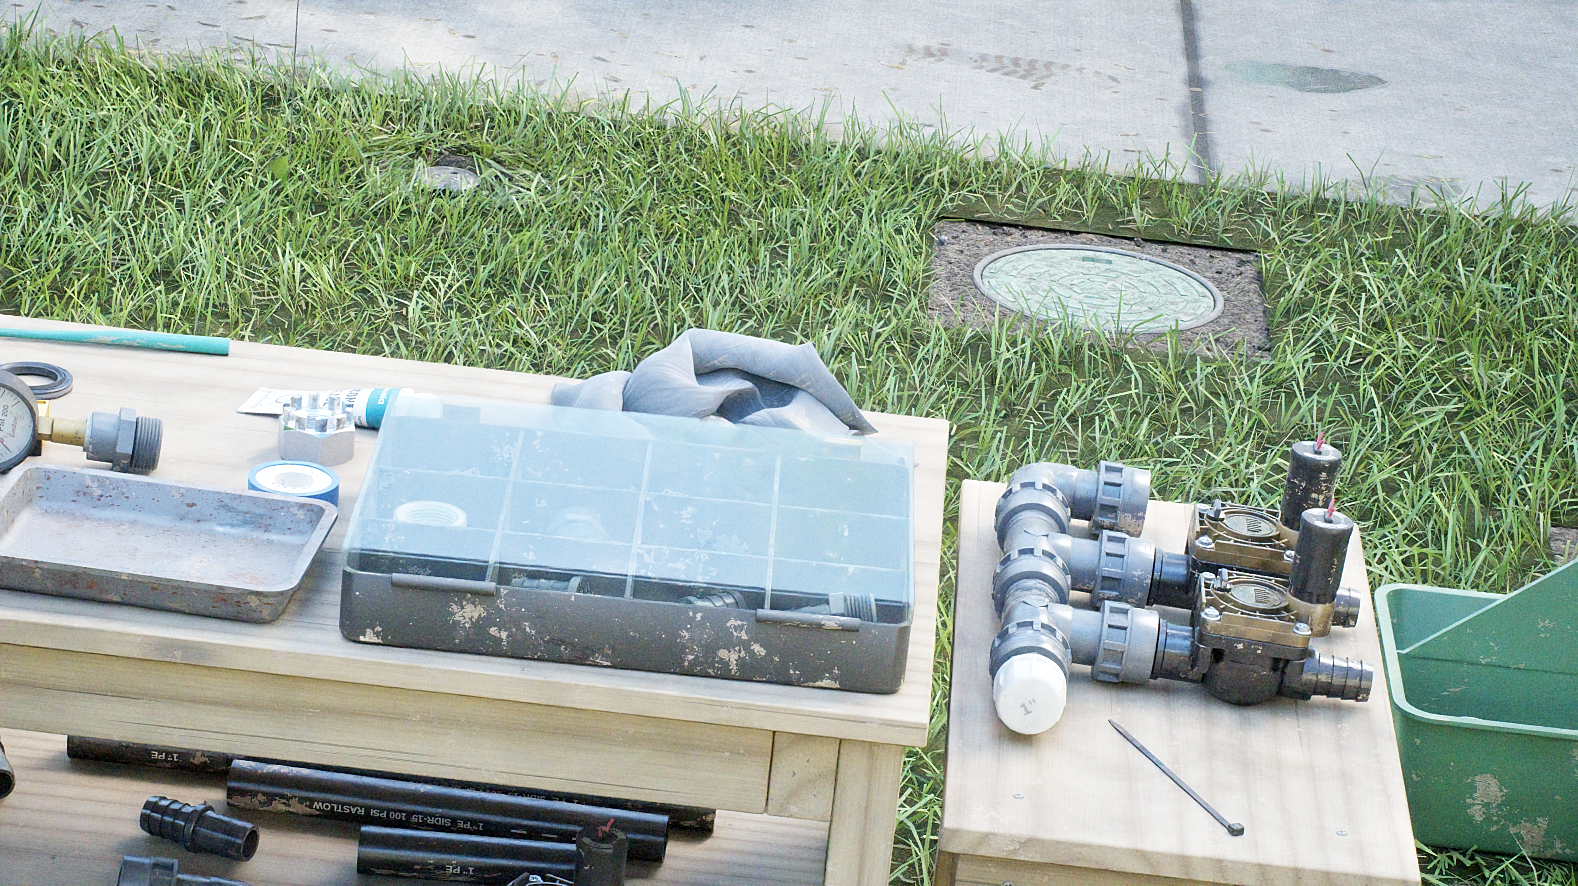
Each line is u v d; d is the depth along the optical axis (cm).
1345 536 253.1
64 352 274.9
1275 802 245.0
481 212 432.5
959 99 497.7
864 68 506.1
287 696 238.7
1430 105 514.8
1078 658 256.8
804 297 426.5
